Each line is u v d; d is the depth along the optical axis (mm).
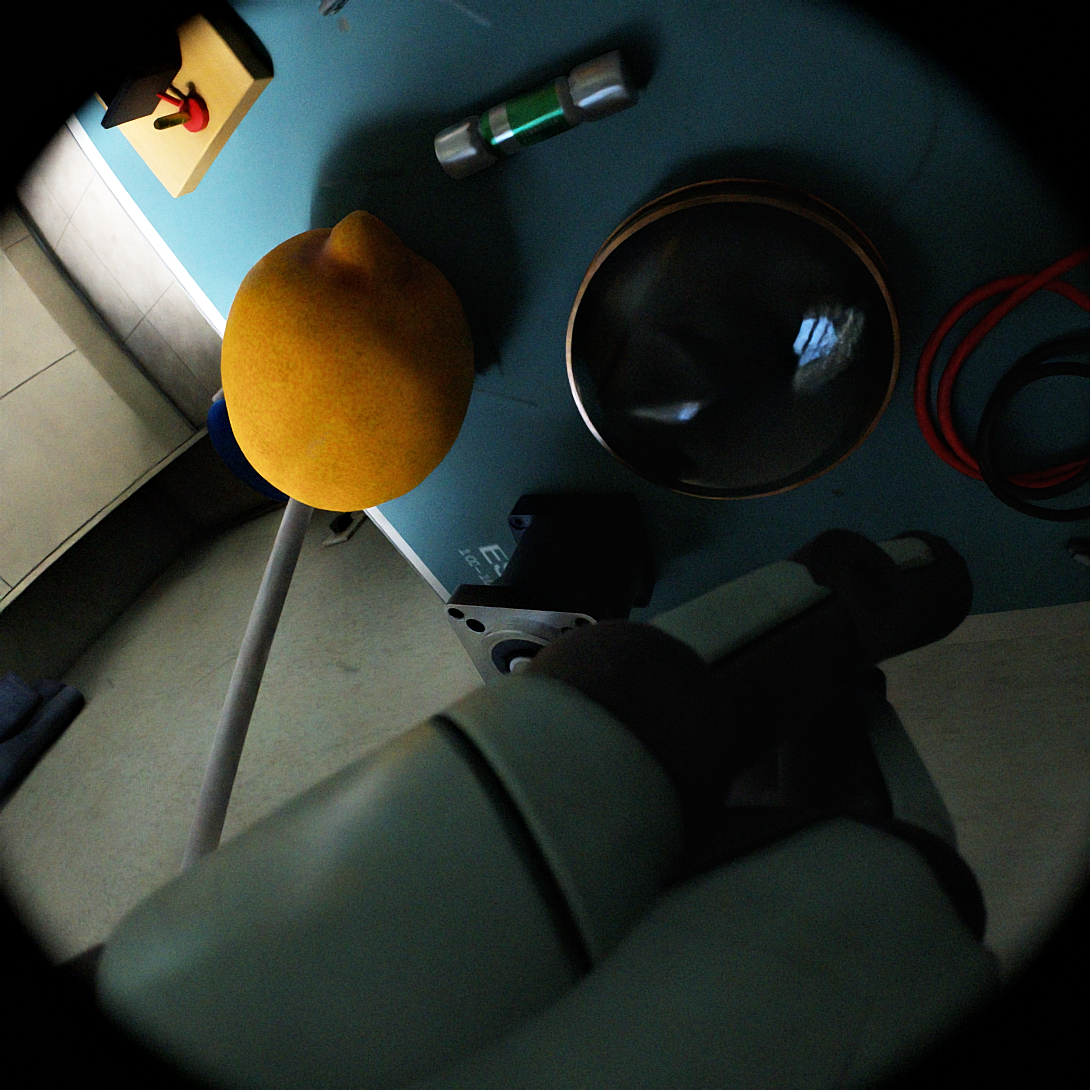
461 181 155
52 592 1706
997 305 125
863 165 120
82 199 1215
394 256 138
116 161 181
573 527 207
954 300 132
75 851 737
